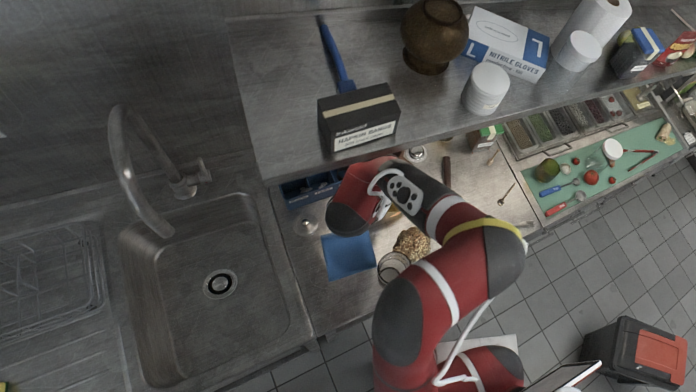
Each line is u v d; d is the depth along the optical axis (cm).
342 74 71.0
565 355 204.9
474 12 95.5
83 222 73.7
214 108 79.1
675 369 180.1
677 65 145.2
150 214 56.7
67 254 68.4
